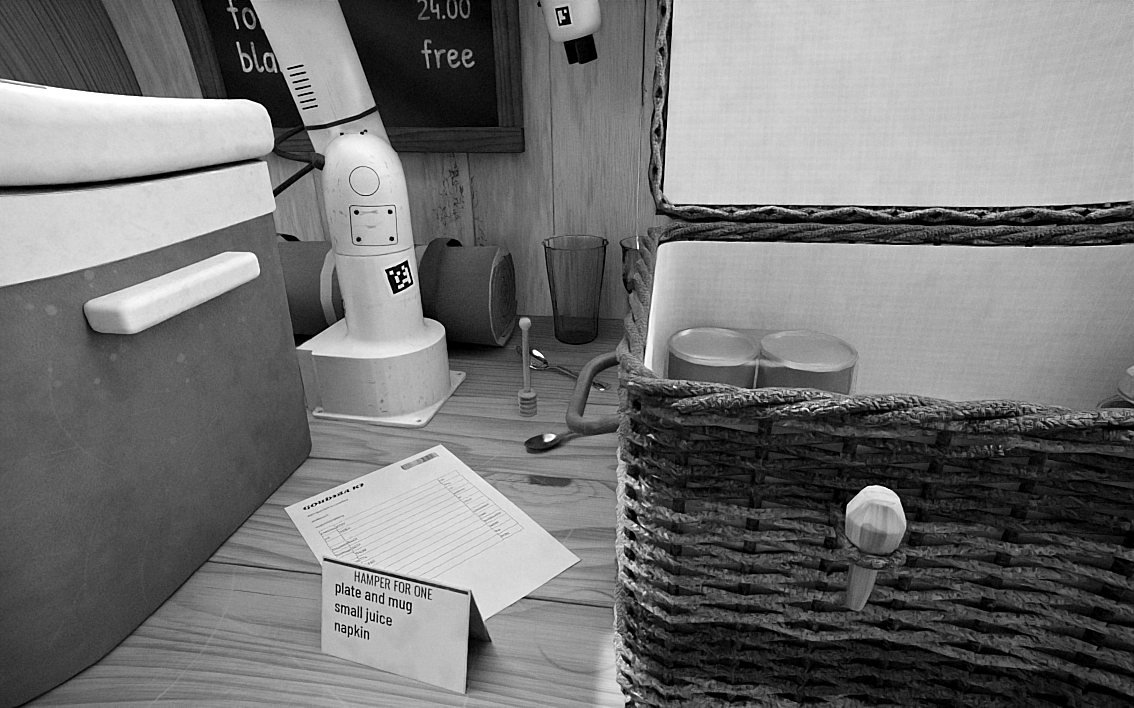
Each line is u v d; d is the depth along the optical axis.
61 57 0.793
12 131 0.310
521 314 0.928
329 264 0.765
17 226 0.310
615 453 0.577
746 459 0.252
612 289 0.888
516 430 0.618
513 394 0.690
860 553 0.224
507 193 0.855
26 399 0.320
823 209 0.535
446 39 0.778
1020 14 0.497
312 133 0.651
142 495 0.388
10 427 0.316
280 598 0.419
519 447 0.588
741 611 0.286
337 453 0.585
